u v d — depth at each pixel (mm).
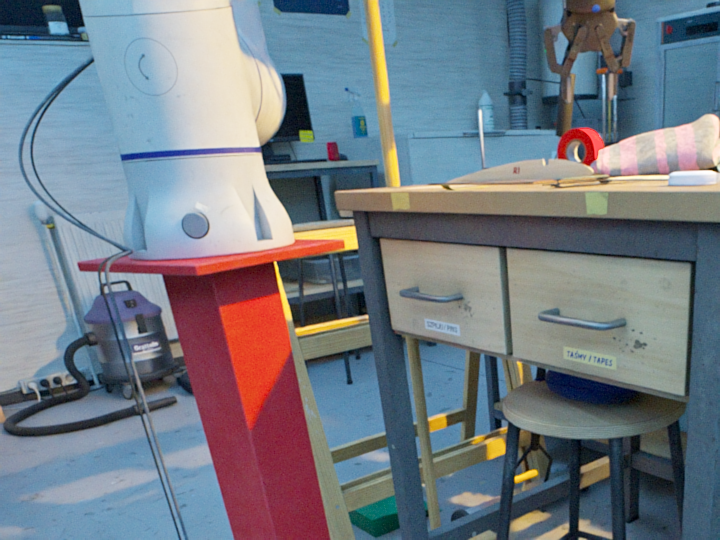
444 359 3504
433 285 1076
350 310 3437
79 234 3082
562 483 1657
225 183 818
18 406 3151
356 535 1895
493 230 927
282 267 3837
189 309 904
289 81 3400
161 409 2993
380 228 1112
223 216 816
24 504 2181
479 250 972
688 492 837
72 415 2984
